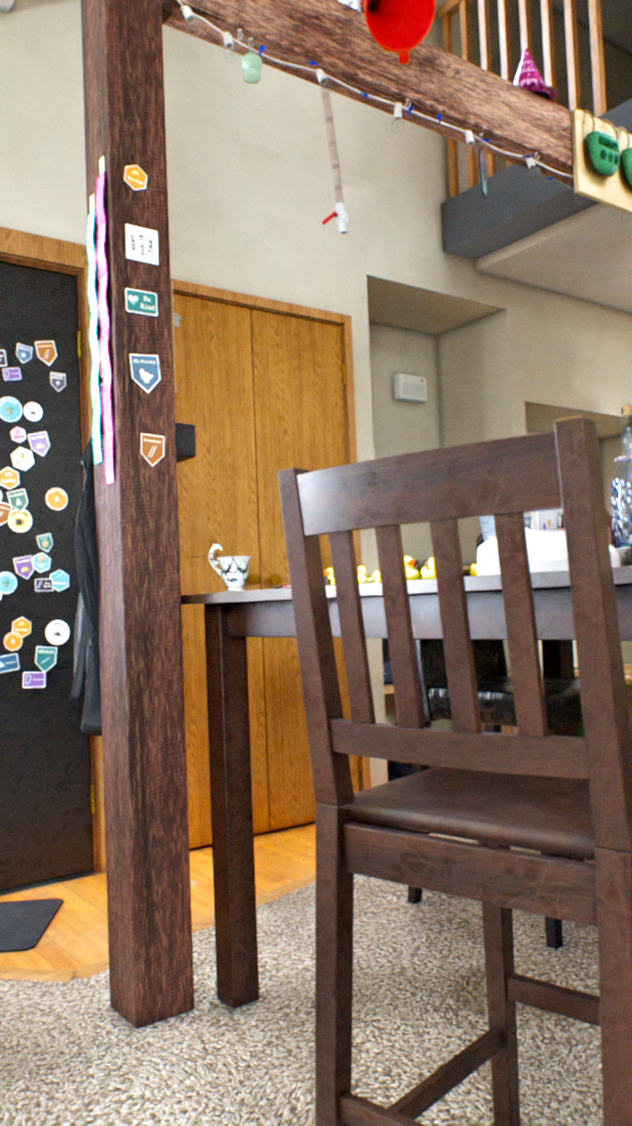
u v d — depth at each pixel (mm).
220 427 3326
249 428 3405
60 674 2909
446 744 977
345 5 2368
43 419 2924
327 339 3659
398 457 970
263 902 2587
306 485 1083
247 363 3417
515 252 4019
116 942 1913
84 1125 1501
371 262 3826
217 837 1948
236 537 3341
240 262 3421
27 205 2930
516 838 976
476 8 5690
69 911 2576
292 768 3434
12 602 2829
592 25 3455
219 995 1946
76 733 2930
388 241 3893
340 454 3666
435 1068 1639
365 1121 1060
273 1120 1494
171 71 3286
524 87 2816
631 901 861
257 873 2870
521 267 4198
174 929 1899
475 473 915
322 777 1125
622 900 867
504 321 4350
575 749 893
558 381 4548
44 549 2901
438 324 4542
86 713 1994
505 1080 1398
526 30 3723
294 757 3442
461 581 948
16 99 2928
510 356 4335
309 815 3471
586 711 878
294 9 2263
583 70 6345
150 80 1980
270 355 3482
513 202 3745
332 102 3745
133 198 1939
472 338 4525
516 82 2863
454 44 4221
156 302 1957
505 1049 1398
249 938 1935
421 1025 1806
